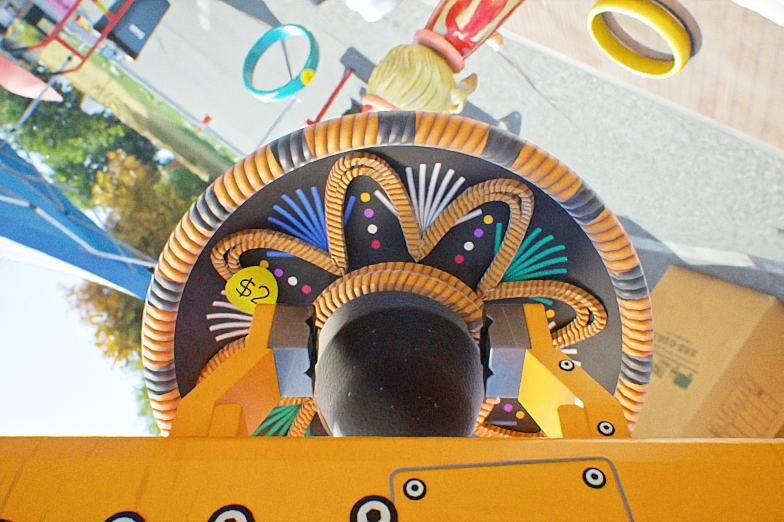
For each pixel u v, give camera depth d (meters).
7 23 5.423
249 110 9.864
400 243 0.200
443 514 0.116
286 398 0.213
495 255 0.201
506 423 0.221
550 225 0.194
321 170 0.186
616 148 2.680
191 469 0.123
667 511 0.117
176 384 0.196
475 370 0.178
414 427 0.161
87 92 31.812
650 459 0.124
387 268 0.191
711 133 2.115
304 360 0.162
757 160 2.080
